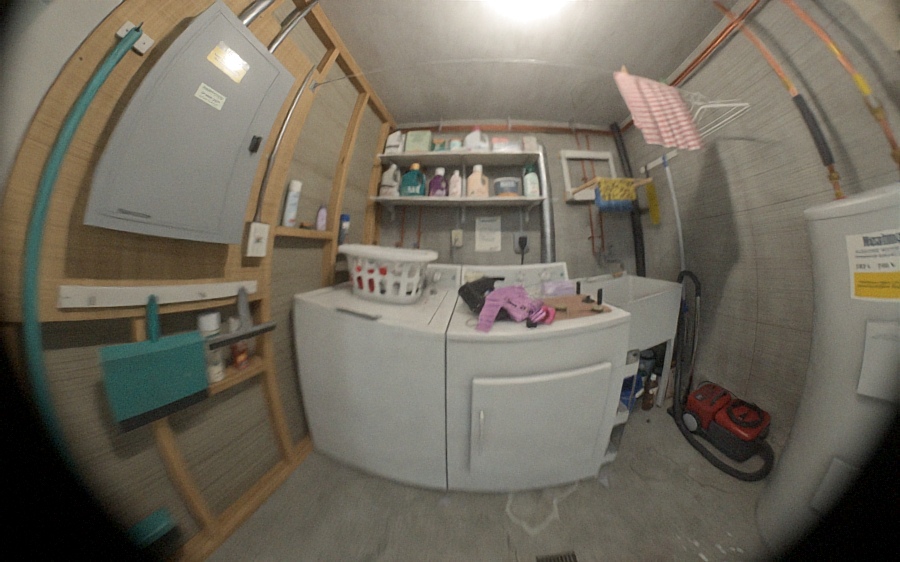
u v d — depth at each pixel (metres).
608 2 0.554
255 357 0.316
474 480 0.256
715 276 0.518
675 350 0.612
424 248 1.358
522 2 0.657
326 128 0.892
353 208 1.172
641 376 0.588
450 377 0.441
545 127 1.557
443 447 0.329
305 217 0.750
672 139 0.457
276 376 0.367
